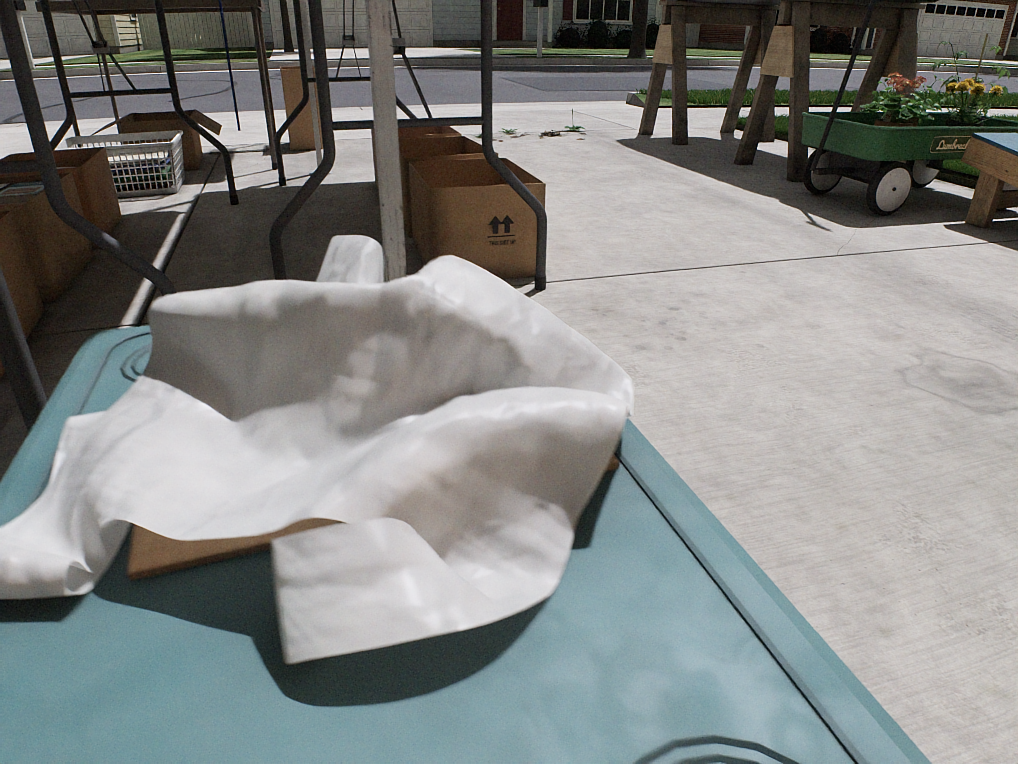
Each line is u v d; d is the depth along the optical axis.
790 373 1.274
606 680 0.240
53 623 0.258
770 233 2.152
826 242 2.072
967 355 1.354
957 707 0.637
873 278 1.775
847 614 0.745
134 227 2.167
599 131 4.229
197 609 0.267
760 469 0.995
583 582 0.284
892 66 3.080
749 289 1.683
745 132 3.164
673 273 1.784
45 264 1.538
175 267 1.803
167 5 2.610
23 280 1.412
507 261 1.709
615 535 0.310
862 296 1.651
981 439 1.070
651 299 1.612
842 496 0.937
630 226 2.200
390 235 0.775
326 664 0.245
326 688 0.236
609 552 0.300
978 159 2.214
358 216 2.287
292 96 3.393
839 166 2.538
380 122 0.715
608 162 3.246
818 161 2.414
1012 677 0.666
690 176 2.968
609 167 3.129
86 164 1.910
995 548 0.840
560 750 0.216
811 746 0.217
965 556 0.827
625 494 0.337
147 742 0.215
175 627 0.259
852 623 0.734
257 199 2.513
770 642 0.253
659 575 0.287
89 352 0.477
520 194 1.537
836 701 0.232
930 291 1.693
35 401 0.556
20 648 0.247
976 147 2.214
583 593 0.278
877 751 0.215
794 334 1.437
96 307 1.545
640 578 0.286
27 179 1.756
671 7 3.604
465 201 1.609
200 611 0.266
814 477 0.977
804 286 1.709
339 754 0.214
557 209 2.393
